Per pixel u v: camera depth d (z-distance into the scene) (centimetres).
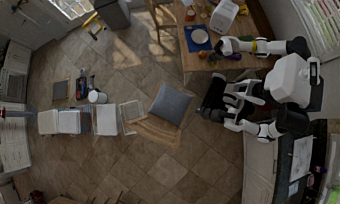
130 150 179.2
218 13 82.8
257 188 115.4
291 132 81.9
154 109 128.0
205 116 84.0
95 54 195.0
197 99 179.4
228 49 72.2
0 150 102.9
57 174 183.4
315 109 37.6
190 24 109.2
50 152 187.7
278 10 109.0
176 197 169.8
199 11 110.0
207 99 159.6
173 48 187.1
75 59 197.6
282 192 77.4
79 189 178.6
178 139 96.5
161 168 174.8
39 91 200.2
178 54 185.9
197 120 177.3
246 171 148.9
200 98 179.3
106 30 197.8
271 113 170.6
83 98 187.1
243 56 104.1
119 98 186.0
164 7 145.2
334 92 60.1
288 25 102.6
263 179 106.3
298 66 43.3
